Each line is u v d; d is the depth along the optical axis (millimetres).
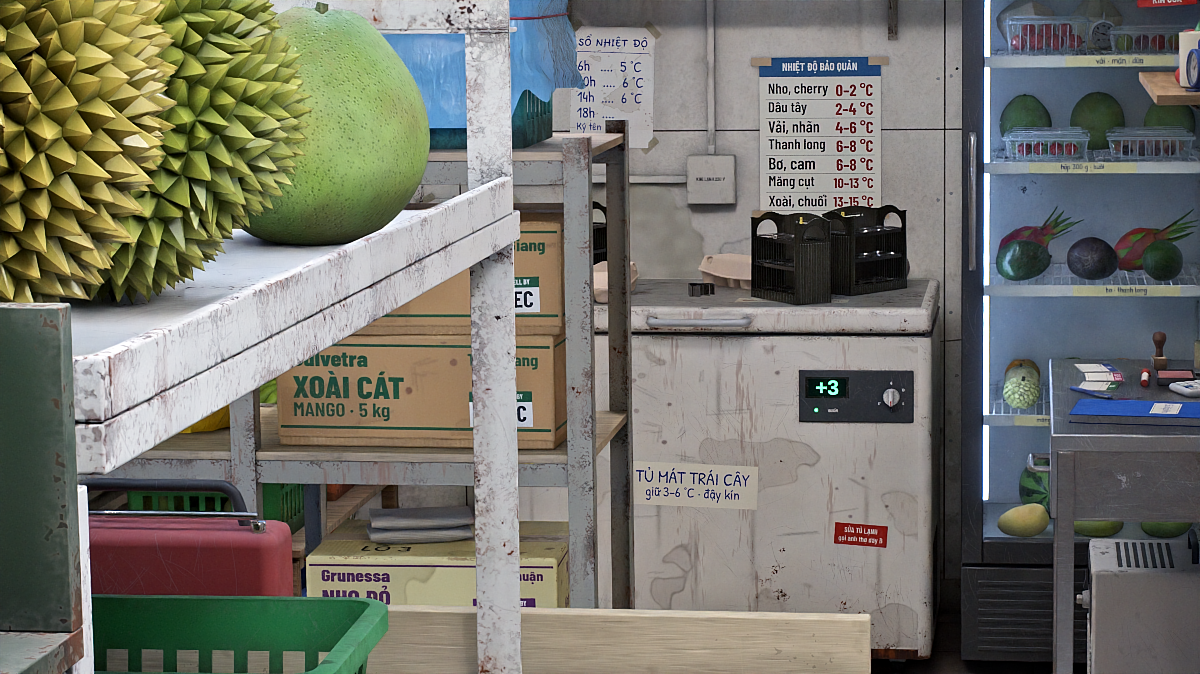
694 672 2084
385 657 2117
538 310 4040
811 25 7162
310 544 4495
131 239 1203
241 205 1441
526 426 4053
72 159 1143
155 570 2196
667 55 7225
